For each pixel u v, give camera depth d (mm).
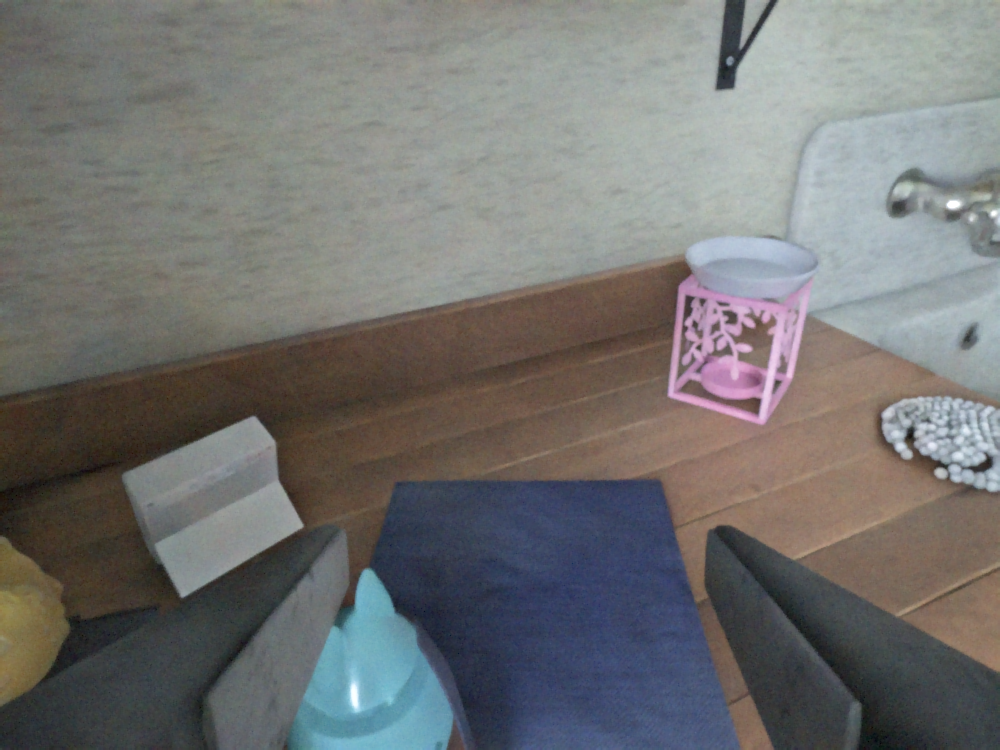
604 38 532
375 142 494
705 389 558
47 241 436
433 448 500
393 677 244
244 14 425
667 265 642
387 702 246
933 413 498
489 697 314
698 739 292
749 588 89
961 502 422
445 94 500
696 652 332
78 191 431
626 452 484
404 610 291
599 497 439
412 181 519
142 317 482
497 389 574
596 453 485
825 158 656
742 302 474
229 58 432
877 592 362
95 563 408
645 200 621
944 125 706
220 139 451
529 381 584
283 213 490
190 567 381
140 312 480
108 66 408
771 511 422
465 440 507
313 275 520
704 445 488
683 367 594
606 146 577
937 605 353
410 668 251
